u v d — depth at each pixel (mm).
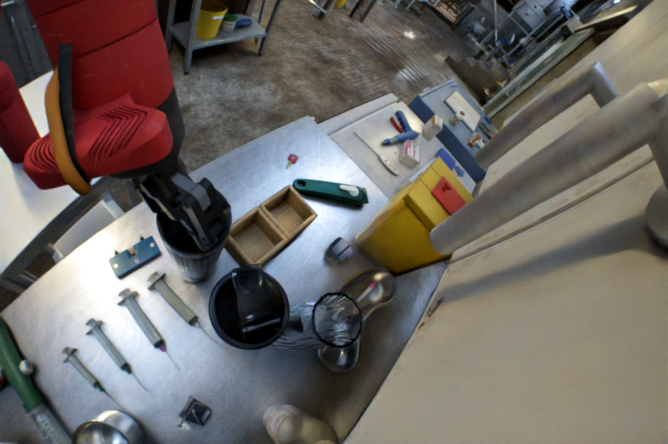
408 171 925
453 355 100
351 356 473
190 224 211
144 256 375
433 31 5960
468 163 1187
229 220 297
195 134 1498
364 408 460
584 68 96
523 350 74
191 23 1280
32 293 249
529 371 65
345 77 2588
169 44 1565
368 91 2674
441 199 472
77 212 387
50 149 80
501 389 68
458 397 79
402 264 553
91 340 286
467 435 62
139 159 104
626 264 59
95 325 289
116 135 93
